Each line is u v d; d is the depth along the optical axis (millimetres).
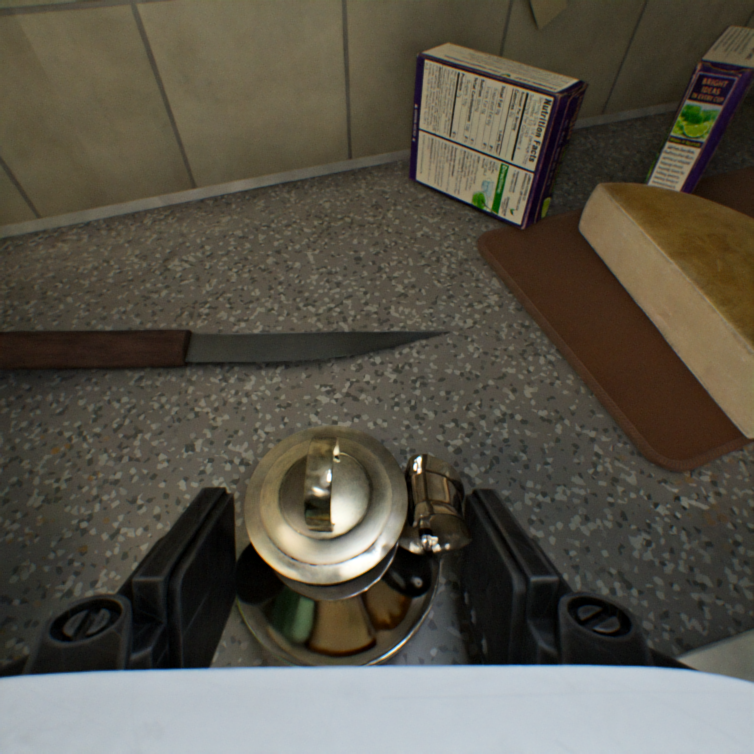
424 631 143
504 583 86
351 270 244
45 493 169
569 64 304
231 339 207
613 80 325
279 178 293
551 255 247
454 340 215
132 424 187
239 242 258
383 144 302
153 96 236
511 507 167
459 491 109
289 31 235
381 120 289
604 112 344
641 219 218
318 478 81
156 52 223
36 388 197
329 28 240
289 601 102
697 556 156
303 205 280
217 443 182
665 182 270
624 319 219
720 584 151
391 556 103
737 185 291
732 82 226
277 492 94
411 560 110
